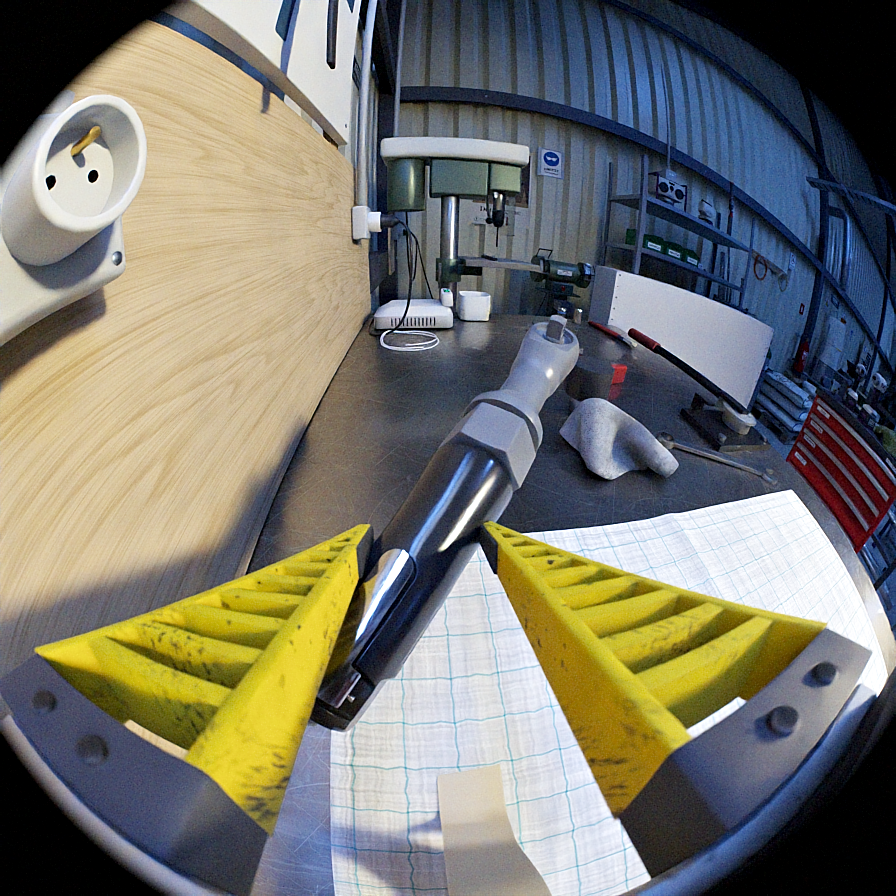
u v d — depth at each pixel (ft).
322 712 0.214
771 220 4.403
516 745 0.423
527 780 0.358
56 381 0.187
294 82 0.443
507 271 6.790
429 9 1.994
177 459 0.480
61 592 0.167
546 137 4.607
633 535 0.835
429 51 3.061
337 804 0.307
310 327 1.253
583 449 1.059
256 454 0.823
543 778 0.357
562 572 0.208
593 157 4.839
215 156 0.379
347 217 1.669
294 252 0.975
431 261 6.529
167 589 0.402
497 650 0.595
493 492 0.384
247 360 0.753
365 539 0.320
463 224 6.023
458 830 0.266
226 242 0.549
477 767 0.389
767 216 4.371
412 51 3.023
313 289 1.242
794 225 4.363
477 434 0.422
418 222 6.048
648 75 2.733
